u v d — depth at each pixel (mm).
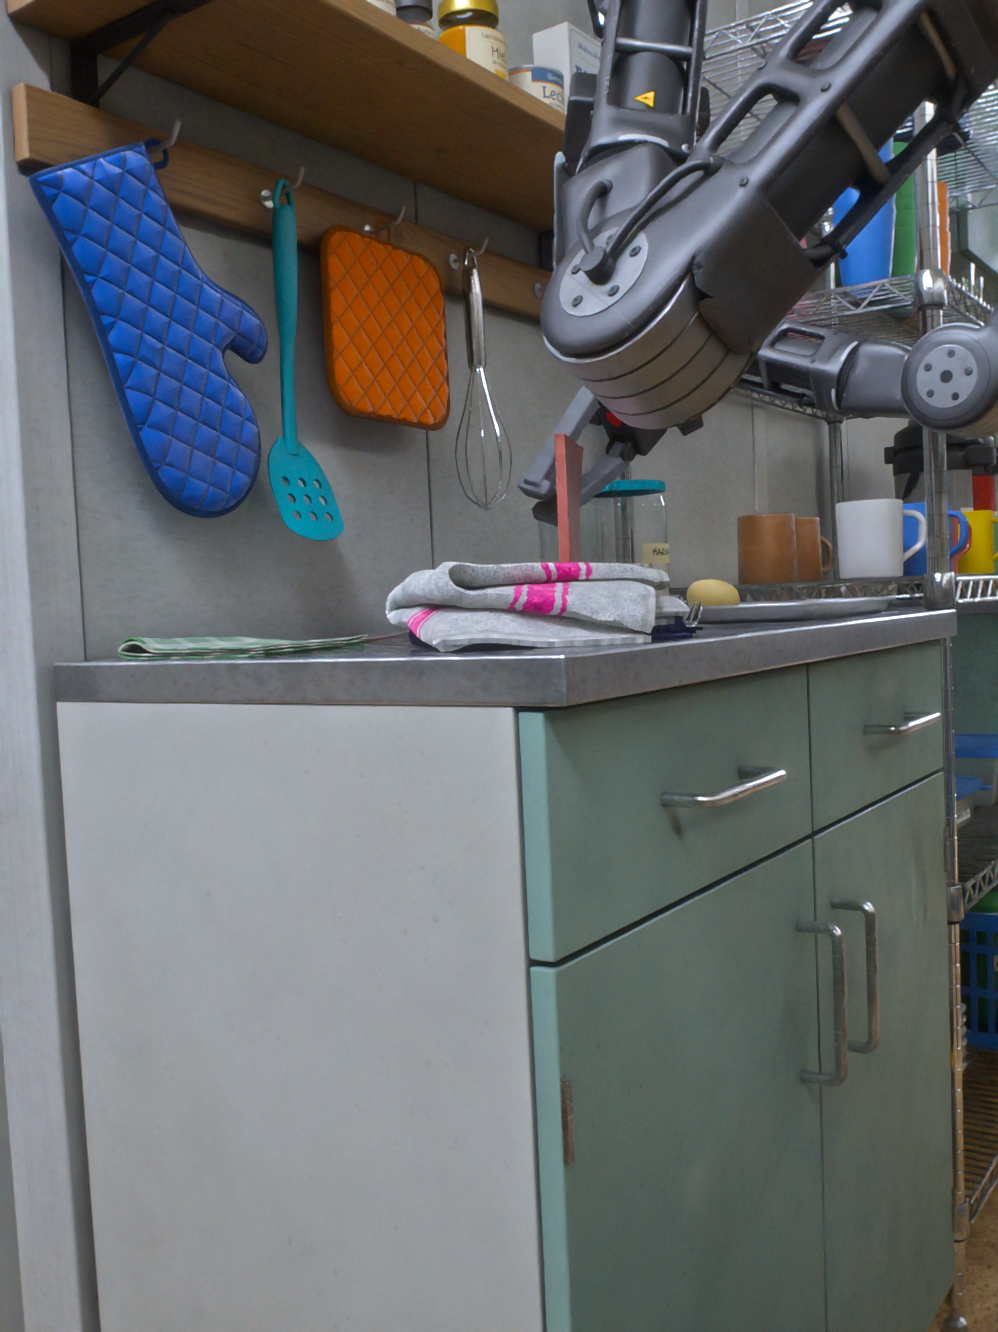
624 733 778
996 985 1994
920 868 1314
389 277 1240
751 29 1522
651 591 827
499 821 720
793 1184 1008
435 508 1380
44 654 959
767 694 969
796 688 1021
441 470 1390
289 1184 842
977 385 1056
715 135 620
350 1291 816
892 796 1239
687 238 598
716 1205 885
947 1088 1399
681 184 620
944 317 1642
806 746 1038
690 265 595
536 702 697
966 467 2341
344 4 956
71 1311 984
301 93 1101
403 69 1062
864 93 594
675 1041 833
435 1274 773
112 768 919
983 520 1839
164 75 1050
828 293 1473
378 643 1068
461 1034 747
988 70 600
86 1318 983
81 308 994
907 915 1274
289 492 1116
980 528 1839
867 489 2629
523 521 1527
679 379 626
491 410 1350
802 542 1768
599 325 609
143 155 980
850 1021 1126
